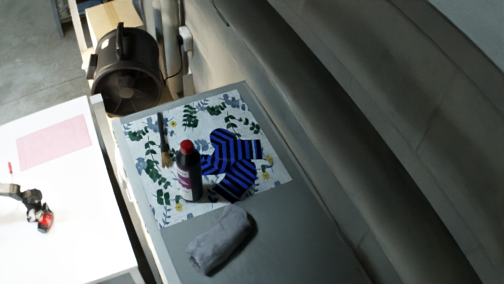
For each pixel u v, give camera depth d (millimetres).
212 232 1017
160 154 1203
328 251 1042
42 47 4283
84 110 2679
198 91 2065
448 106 593
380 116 775
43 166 2400
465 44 515
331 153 570
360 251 1013
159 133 1234
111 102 1822
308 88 609
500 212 541
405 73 665
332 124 572
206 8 1539
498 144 514
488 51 494
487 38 514
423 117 658
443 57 569
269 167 1189
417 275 457
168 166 1168
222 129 1263
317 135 592
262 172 1179
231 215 1052
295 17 952
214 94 1353
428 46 591
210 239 1003
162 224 1071
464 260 447
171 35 1902
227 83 1592
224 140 1238
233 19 747
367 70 765
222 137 1244
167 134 1247
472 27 526
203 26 1647
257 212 1104
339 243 1056
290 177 1172
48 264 2029
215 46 1584
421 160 698
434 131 642
